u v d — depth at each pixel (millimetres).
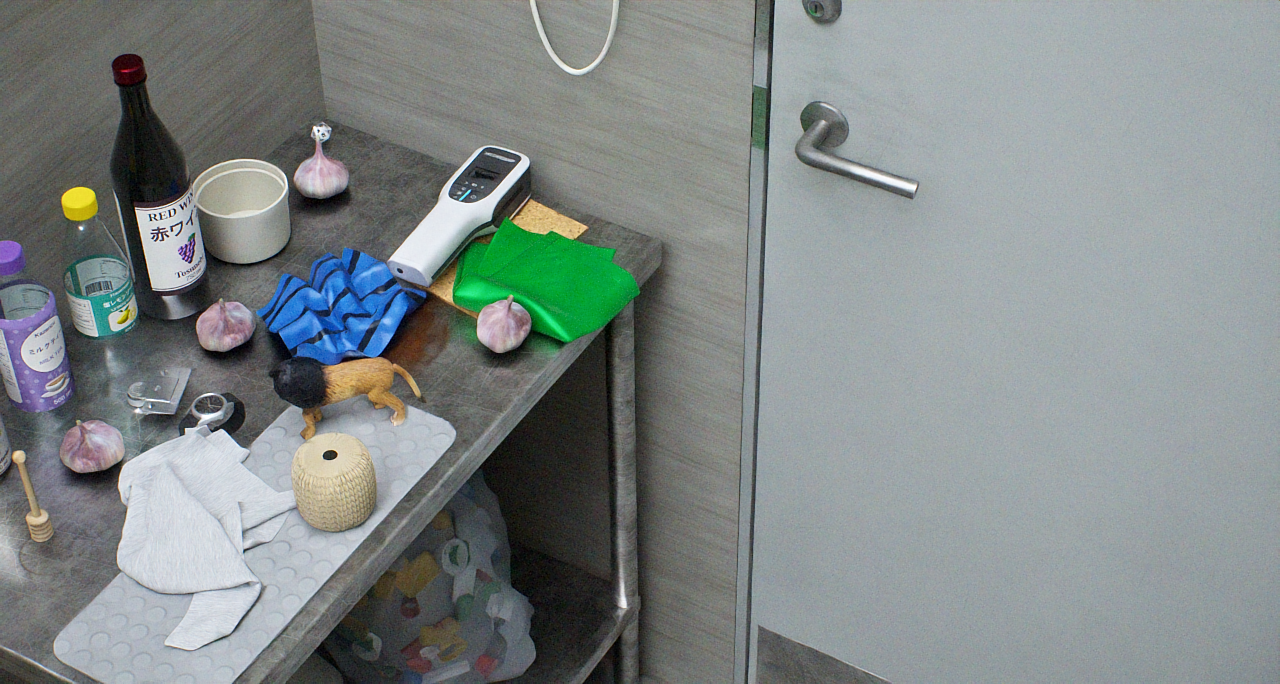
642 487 2670
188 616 1947
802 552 2592
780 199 2260
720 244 2342
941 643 2562
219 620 1928
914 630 2573
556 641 2671
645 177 2339
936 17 2017
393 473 2081
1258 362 2068
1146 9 1897
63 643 1927
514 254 2310
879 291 2267
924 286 2230
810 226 2262
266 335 2232
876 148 2151
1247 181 1951
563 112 2343
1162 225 2029
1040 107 2019
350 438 2013
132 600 1964
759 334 2404
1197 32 1884
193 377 2186
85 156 2188
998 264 2161
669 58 2216
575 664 2644
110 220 2259
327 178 2368
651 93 2259
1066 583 2390
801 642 2700
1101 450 2242
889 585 2547
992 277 2175
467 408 2152
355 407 2148
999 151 2075
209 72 2321
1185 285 2057
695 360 2477
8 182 2100
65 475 2085
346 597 1986
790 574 2629
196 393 2169
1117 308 2117
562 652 2658
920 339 2279
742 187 2274
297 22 2433
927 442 2368
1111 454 2238
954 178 2123
